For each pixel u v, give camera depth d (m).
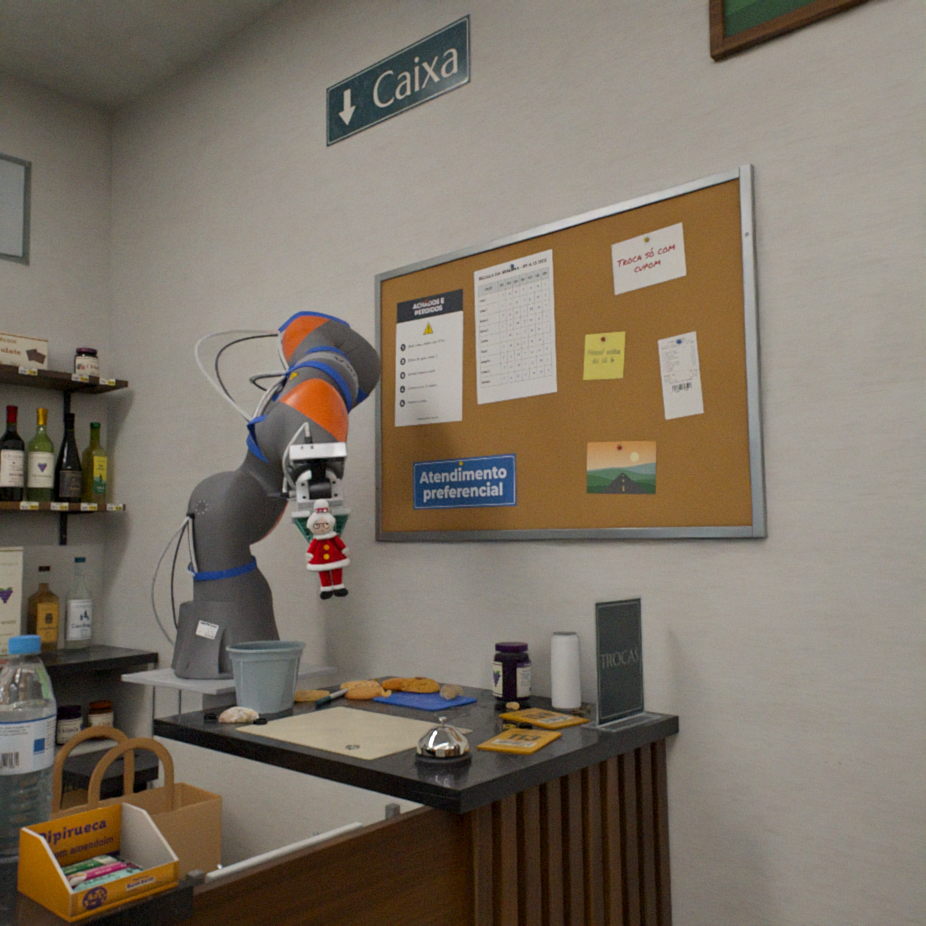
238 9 2.506
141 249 2.926
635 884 1.463
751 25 1.555
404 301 2.079
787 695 1.452
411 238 2.094
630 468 1.653
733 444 1.524
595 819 1.387
